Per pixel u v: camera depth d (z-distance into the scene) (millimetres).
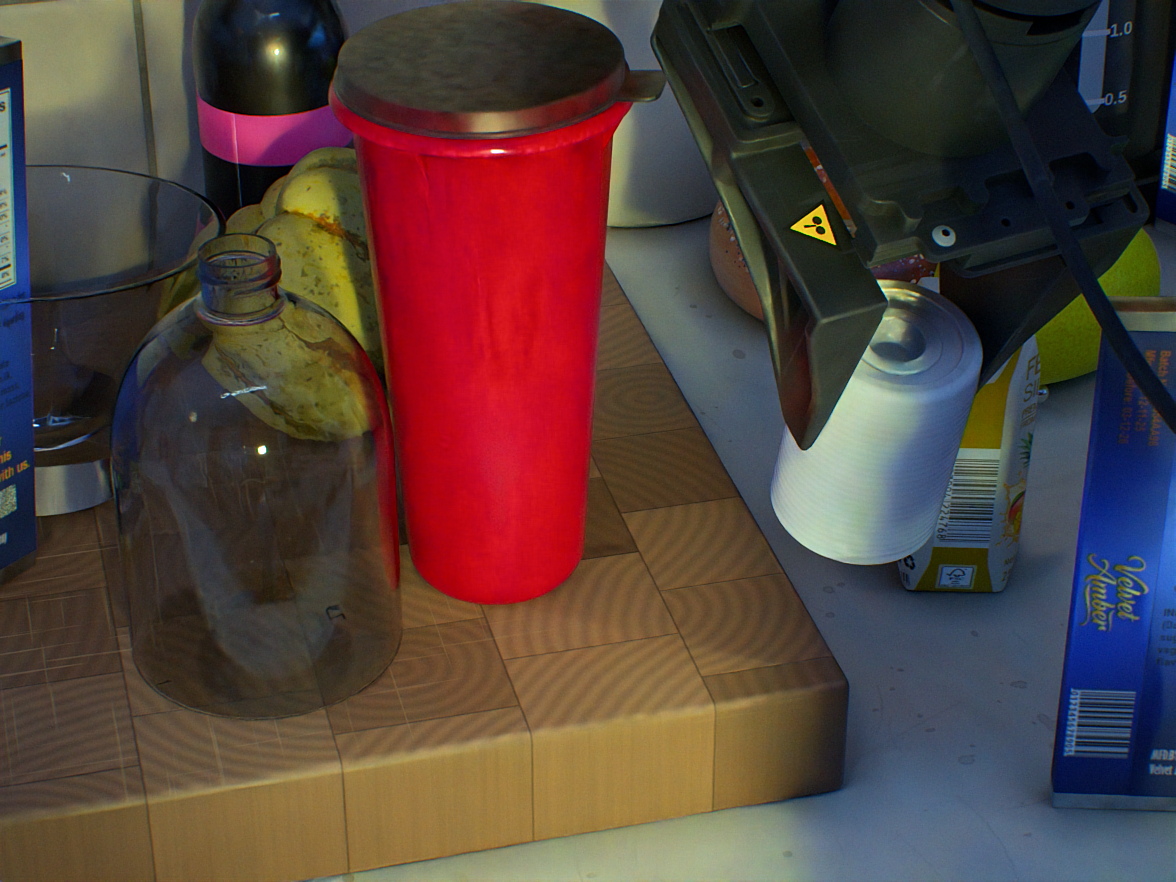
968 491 856
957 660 851
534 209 722
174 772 737
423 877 761
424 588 815
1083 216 668
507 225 722
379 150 721
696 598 810
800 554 904
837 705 775
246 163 904
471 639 791
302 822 747
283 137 898
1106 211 687
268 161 902
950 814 785
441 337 745
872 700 833
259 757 743
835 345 671
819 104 658
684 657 783
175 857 741
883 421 711
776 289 710
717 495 860
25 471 809
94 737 751
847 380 697
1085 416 984
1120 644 754
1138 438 718
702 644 789
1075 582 749
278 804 741
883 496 732
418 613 803
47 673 777
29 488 813
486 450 764
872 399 707
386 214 732
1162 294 1066
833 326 660
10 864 728
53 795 728
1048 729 820
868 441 717
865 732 819
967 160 661
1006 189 667
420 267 734
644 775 770
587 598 810
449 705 763
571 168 722
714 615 802
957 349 724
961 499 858
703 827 780
